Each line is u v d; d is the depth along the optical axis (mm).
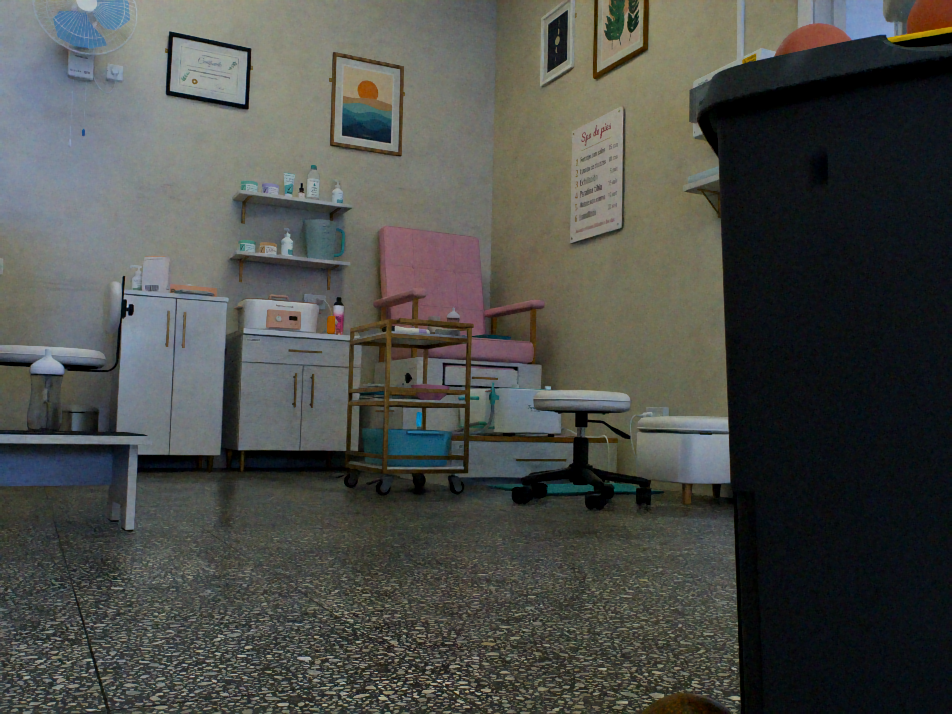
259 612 1183
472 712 797
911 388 454
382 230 4744
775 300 497
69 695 816
